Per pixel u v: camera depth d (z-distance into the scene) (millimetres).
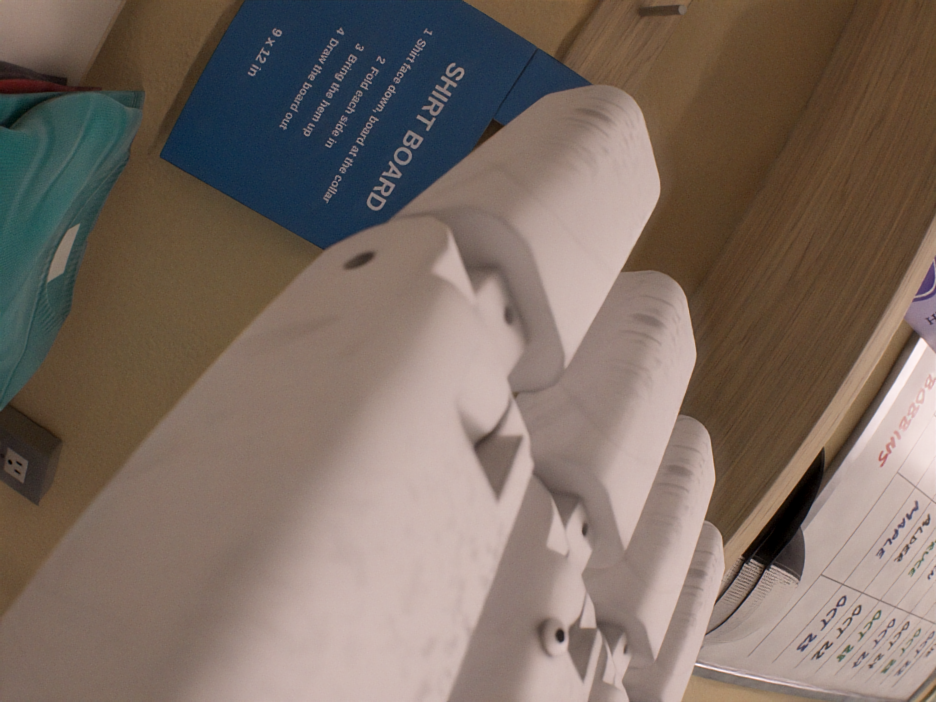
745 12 542
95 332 564
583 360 56
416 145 500
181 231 548
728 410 481
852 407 689
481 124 501
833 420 388
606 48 524
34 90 317
